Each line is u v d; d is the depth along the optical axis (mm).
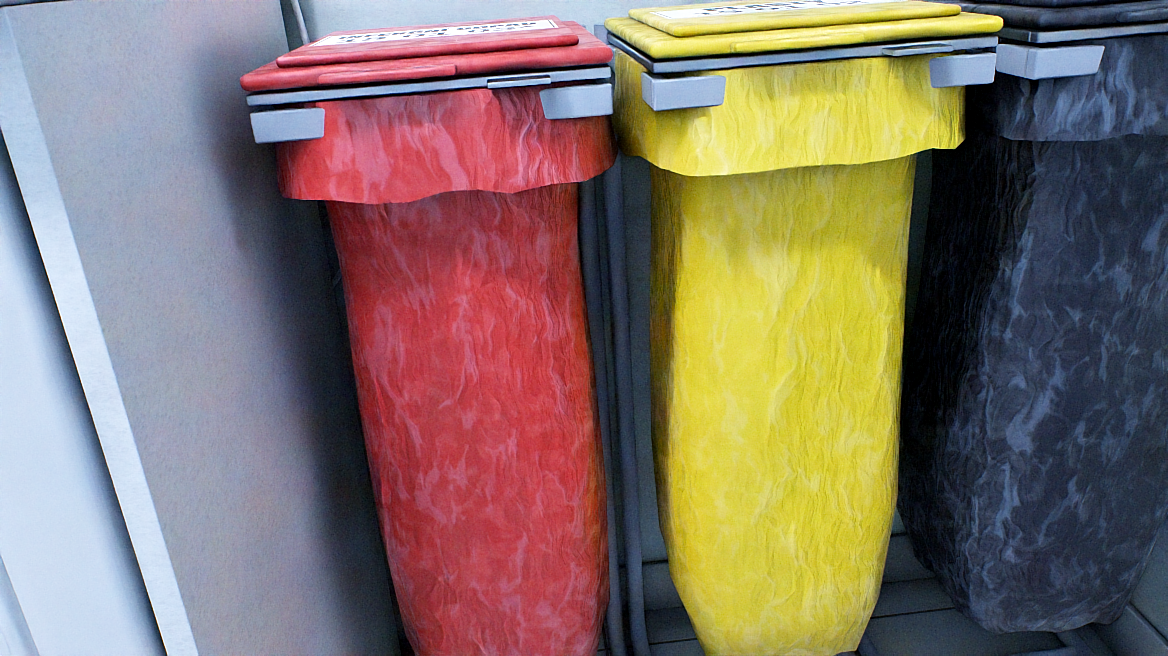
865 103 672
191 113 624
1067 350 805
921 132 683
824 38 637
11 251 448
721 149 676
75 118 456
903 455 1033
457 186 664
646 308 1116
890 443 829
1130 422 840
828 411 806
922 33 658
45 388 476
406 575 835
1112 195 752
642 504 1226
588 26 982
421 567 826
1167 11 653
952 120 694
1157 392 832
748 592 874
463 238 706
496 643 866
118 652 544
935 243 920
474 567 834
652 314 912
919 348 973
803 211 726
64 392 481
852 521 848
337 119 644
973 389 870
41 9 433
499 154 660
